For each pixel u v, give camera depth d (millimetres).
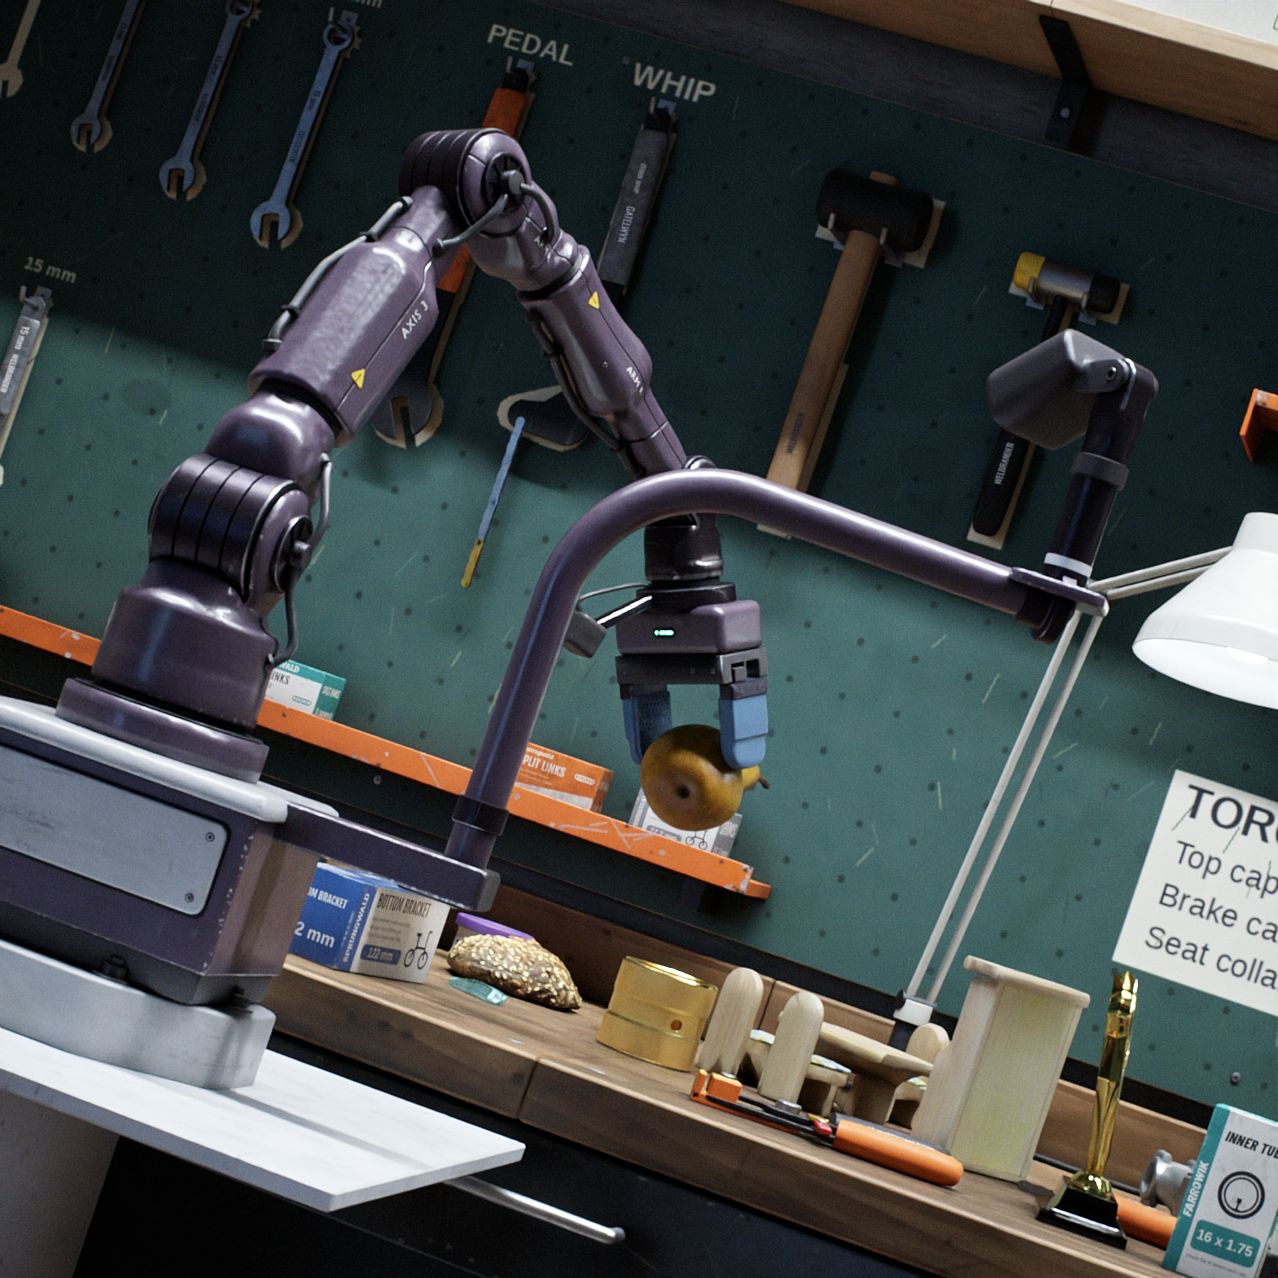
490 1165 2166
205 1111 1904
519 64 3116
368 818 3091
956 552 2044
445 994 2536
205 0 3196
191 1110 1889
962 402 2986
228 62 3183
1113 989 2372
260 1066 2195
